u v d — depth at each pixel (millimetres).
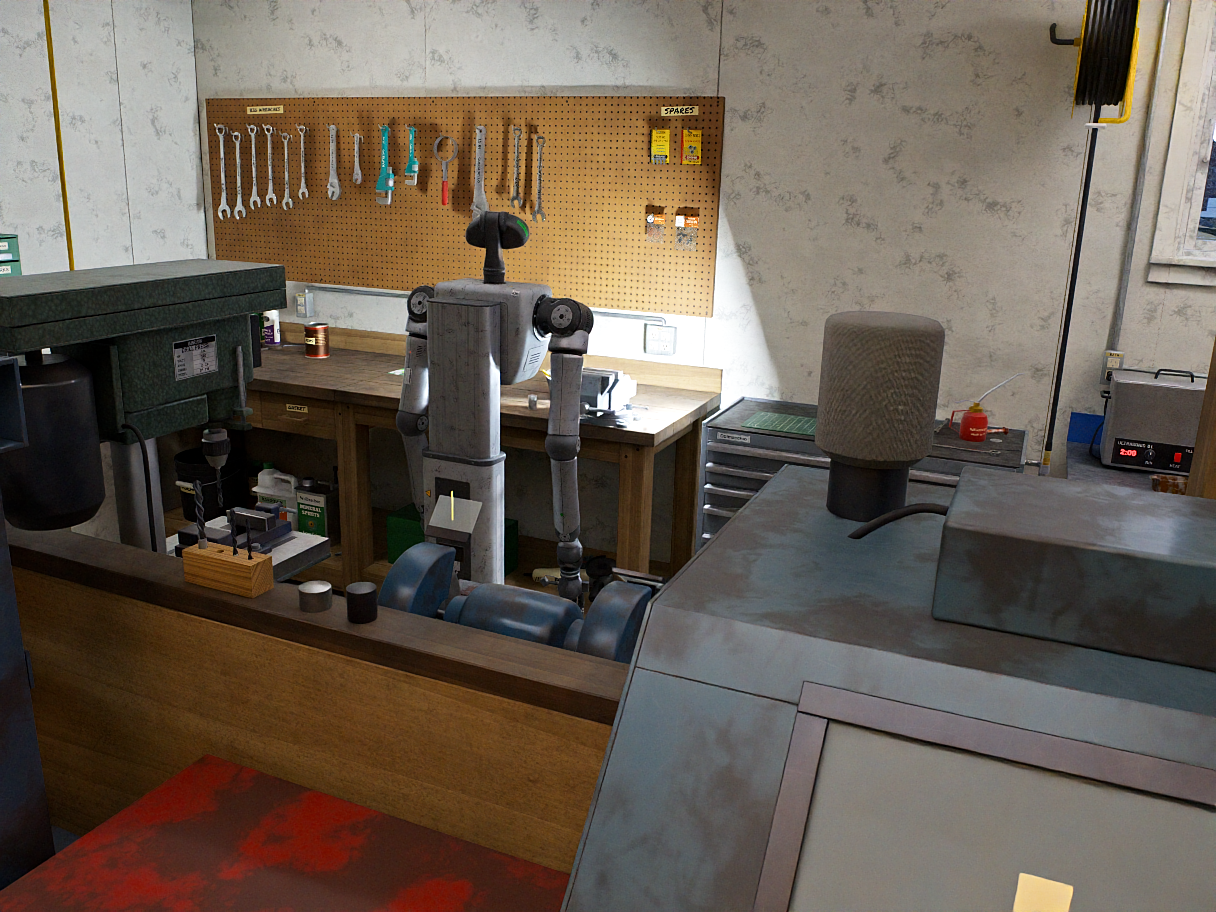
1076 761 562
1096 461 3084
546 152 3821
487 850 1270
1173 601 605
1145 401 2912
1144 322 3160
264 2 4202
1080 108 3090
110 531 4353
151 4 4166
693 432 3771
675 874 603
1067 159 3139
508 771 1279
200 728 1505
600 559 3770
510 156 3886
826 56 3357
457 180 4004
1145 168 3043
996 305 3328
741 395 3764
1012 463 2983
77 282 1497
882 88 3310
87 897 1160
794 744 611
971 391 3426
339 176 4226
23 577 1595
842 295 3526
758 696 636
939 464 3037
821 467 3187
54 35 3784
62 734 1654
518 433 3440
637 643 675
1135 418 2934
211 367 1743
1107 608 622
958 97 3224
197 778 1396
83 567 1527
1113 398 2950
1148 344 3170
